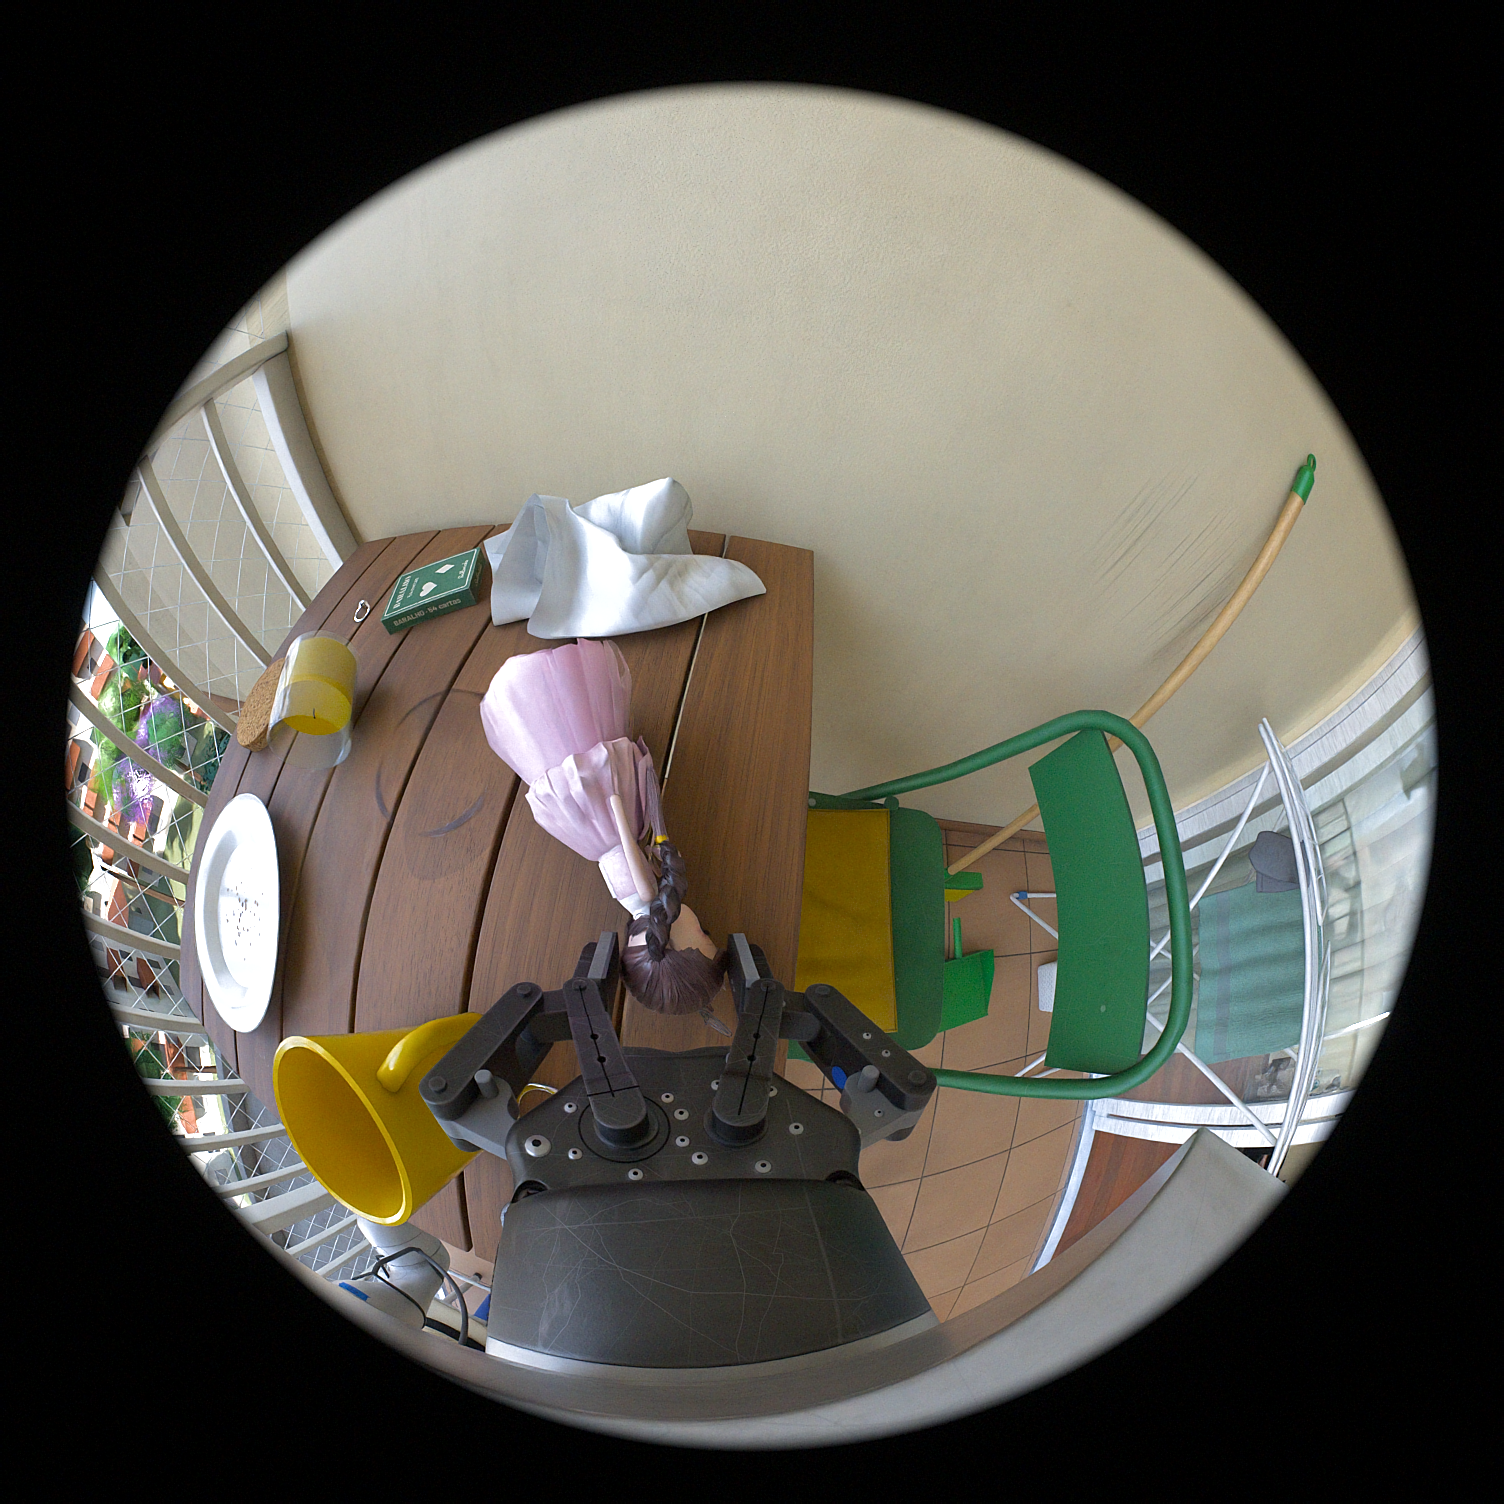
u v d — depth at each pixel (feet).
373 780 0.591
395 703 0.676
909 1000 1.406
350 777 0.579
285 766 0.536
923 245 0.250
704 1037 0.519
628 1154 0.172
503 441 0.805
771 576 1.007
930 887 1.649
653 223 0.246
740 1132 0.193
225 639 1.317
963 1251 1.363
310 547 0.935
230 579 0.803
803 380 0.682
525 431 0.789
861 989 1.313
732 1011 0.545
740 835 0.678
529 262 0.274
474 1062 0.213
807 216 0.233
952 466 0.826
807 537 1.155
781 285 0.433
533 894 0.575
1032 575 1.081
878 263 0.334
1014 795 2.685
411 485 0.859
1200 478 0.431
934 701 1.841
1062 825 1.153
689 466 0.952
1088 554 0.917
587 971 0.412
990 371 0.527
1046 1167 1.832
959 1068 2.456
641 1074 0.256
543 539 0.732
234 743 0.494
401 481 0.828
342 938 0.438
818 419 0.784
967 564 1.124
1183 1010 0.448
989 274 0.265
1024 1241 1.274
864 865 1.543
